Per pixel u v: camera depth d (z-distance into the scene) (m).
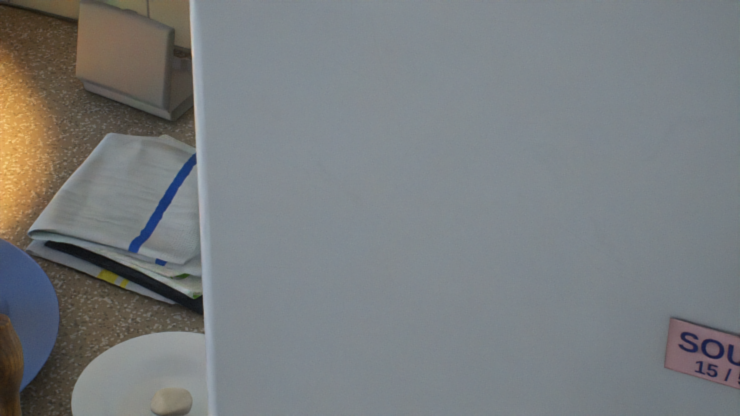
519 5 0.997
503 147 1.048
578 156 1.032
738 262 1.027
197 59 1.100
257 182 1.129
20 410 1.406
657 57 0.981
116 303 1.627
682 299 1.054
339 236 1.126
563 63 1.005
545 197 1.054
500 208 1.070
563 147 1.032
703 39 0.966
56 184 1.749
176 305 1.626
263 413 1.227
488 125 1.044
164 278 1.622
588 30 0.989
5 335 1.361
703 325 1.057
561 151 1.034
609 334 1.086
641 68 0.988
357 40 1.048
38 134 1.805
